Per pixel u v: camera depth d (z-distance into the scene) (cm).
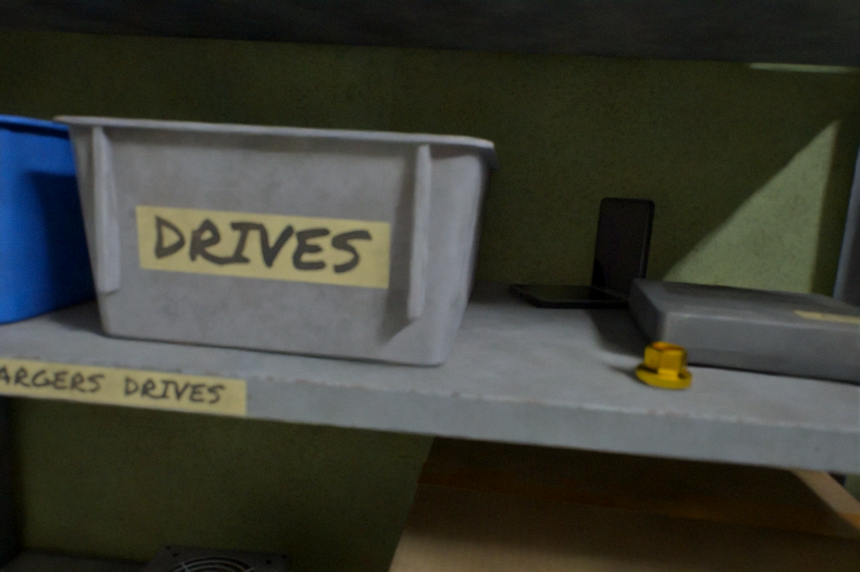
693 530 54.1
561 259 79.3
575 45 67.9
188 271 39.0
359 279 37.7
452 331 39.4
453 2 54.9
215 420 87.3
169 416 87.8
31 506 92.3
